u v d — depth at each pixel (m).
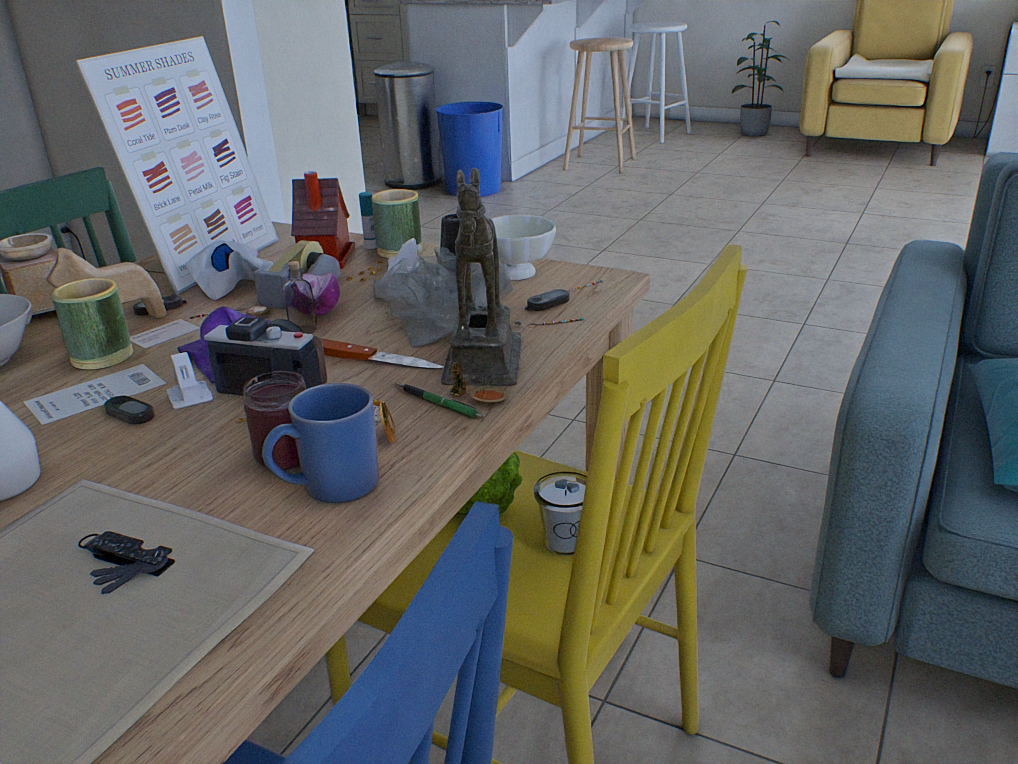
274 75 2.816
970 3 5.100
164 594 0.775
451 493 0.947
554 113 5.171
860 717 1.568
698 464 1.308
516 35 4.493
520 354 1.174
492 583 0.667
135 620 0.746
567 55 5.185
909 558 1.441
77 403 1.098
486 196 4.590
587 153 5.344
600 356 1.408
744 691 1.629
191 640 0.721
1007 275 1.711
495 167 4.564
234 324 1.062
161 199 1.396
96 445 1.008
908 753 1.498
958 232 3.844
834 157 5.061
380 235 1.523
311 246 1.405
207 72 1.509
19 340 1.204
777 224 4.024
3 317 1.247
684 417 1.151
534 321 1.275
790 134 5.611
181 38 2.587
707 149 5.332
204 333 1.206
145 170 1.372
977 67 5.217
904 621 1.488
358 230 3.356
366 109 6.632
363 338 1.243
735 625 1.779
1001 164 1.774
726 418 2.505
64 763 0.618
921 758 1.488
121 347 1.193
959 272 1.833
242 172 1.567
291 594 0.772
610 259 3.690
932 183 4.527
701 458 1.303
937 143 4.730
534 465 1.484
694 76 5.968
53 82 2.905
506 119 4.688
